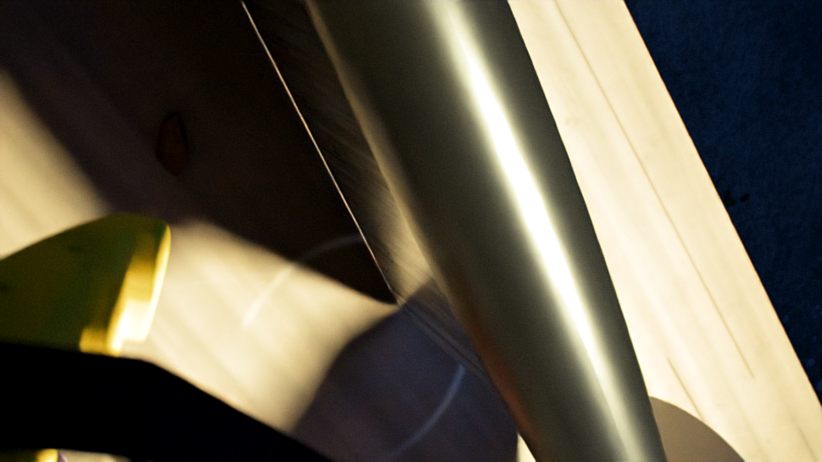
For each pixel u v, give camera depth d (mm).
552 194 149
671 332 304
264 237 242
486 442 288
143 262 107
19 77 209
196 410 57
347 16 134
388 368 267
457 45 135
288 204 242
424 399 275
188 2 219
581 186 275
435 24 134
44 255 96
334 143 221
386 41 134
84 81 215
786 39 1446
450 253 152
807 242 1584
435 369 273
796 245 1576
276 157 237
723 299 309
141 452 51
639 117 276
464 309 159
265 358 252
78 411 53
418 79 136
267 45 222
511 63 141
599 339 162
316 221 246
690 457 243
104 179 222
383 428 272
